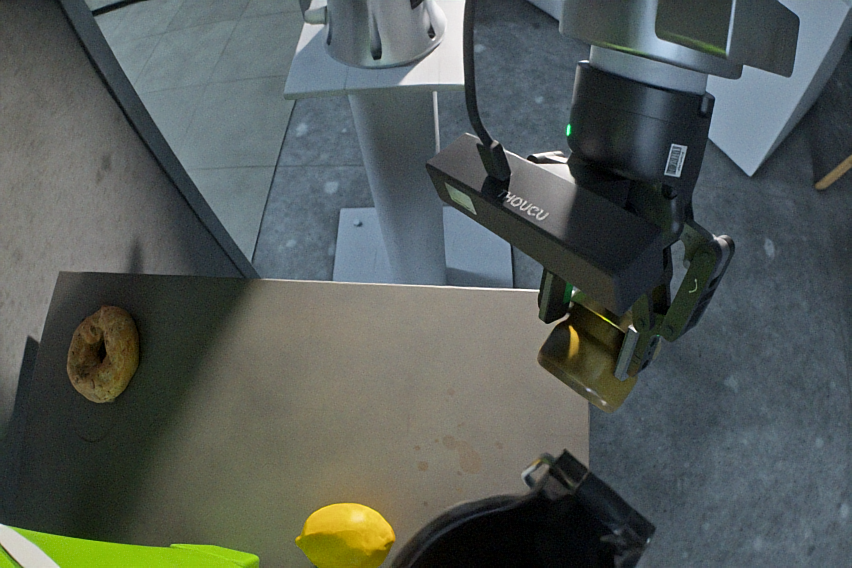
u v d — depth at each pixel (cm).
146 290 45.2
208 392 41.0
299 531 36.3
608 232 19.2
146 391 41.0
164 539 35.6
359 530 31.9
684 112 21.0
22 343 44.6
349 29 54.1
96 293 45.3
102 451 38.6
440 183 26.1
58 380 41.4
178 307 44.3
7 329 42.0
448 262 133.5
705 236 23.3
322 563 31.3
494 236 136.1
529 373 41.1
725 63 18.8
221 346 42.7
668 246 26.2
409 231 95.1
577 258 19.4
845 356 118.5
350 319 43.4
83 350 40.1
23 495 36.2
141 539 35.4
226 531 36.2
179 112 162.9
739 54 16.0
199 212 89.7
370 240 136.8
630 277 18.5
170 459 38.6
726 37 15.3
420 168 79.7
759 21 16.0
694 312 26.0
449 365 41.6
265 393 40.9
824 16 86.4
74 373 38.6
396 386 41.0
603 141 23.1
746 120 132.5
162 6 197.2
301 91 56.3
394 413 40.1
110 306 42.7
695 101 20.8
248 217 142.4
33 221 46.1
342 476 38.1
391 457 38.7
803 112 147.0
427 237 99.1
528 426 39.3
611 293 18.9
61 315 44.4
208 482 37.8
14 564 10.4
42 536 15.1
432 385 40.9
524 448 38.6
